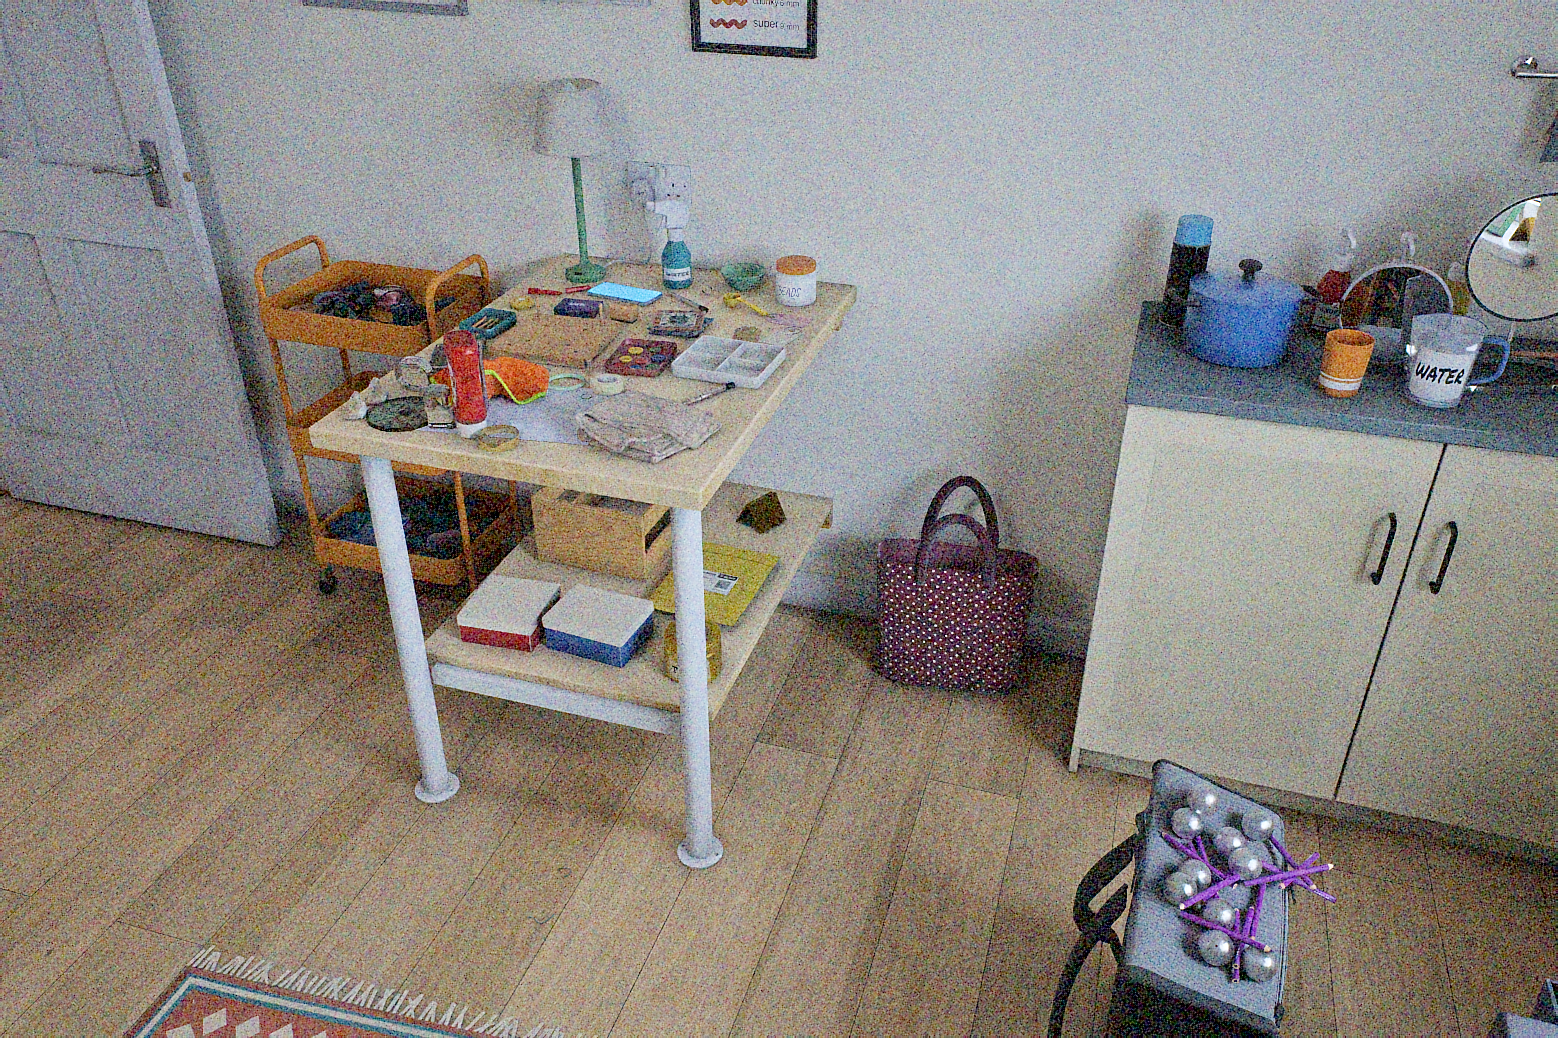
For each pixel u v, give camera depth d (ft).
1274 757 7.775
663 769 8.433
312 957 7.097
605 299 8.368
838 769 8.433
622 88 8.458
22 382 10.878
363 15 8.795
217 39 9.262
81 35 8.908
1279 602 7.238
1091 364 8.386
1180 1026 5.081
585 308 8.065
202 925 7.301
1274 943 5.231
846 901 7.436
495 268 9.490
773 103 8.182
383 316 9.288
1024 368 8.549
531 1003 6.821
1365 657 7.245
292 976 6.976
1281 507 6.946
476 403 6.424
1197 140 7.490
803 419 9.300
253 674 9.349
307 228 9.854
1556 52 6.737
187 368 10.193
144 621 9.946
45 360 10.655
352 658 9.516
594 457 6.384
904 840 7.865
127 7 8.622
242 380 10.170
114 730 8.803
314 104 9.276
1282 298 6.878
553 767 8.452
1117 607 7.594
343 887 7.541
